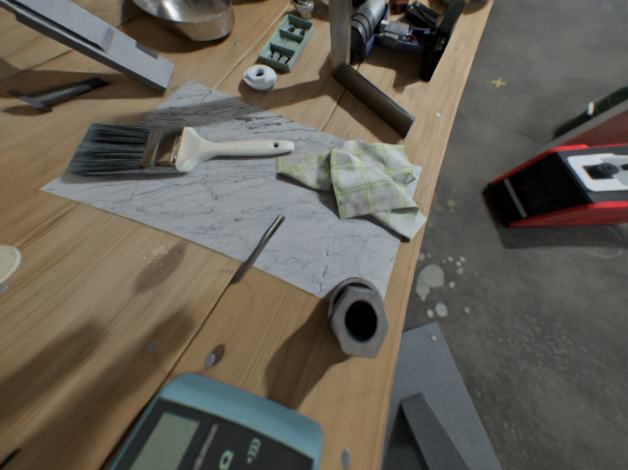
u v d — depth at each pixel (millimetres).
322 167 304
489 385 943
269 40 406
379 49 434
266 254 258
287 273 250
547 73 1745
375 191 276
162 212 277
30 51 355
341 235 271
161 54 394
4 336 232
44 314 237
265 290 243
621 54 1801
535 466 879
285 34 428
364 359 222
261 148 306
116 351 224
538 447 895
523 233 1212
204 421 185
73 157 284
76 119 330
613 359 1014
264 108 359
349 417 206
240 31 435
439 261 1127
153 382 215
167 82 348
